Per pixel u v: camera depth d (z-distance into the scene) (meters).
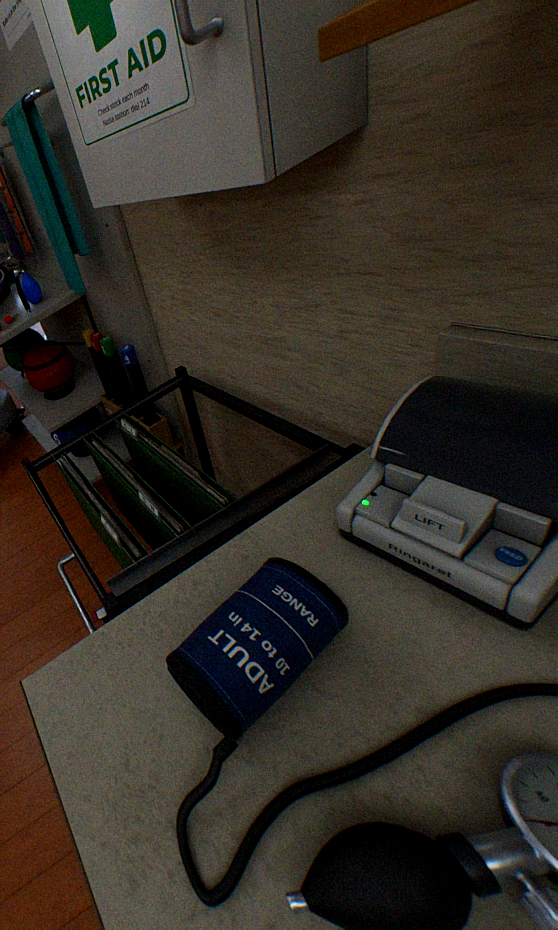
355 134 0.416
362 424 0.599
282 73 0.356
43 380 1.379
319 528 0.417
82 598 1.251
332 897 0.226
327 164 0.454
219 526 0.568
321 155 0.455
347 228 0.472
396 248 0.438
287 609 0.318
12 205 1.232
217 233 0.651
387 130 0.391
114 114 0.523
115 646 0.413
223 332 0.769
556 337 0.361
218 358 0.827
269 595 0.331
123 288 0.985
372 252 0.461
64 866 0.811
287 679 0.302
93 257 1.039
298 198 0.504
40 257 1.388
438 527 0.314
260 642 0.310
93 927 0.733
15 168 1.176
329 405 0.635
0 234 1.550
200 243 0.697
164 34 0.400
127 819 0.310
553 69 0.290
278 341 0.659
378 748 0.283
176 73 0.411
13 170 1.197
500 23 0.300
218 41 0.357
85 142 0.611
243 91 0.361
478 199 0.361
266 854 0.268
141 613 0.428
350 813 0.266
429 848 0.223
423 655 0.310
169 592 0.432
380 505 0.359
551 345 0.360
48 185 0.858
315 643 0.310
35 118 0.809
